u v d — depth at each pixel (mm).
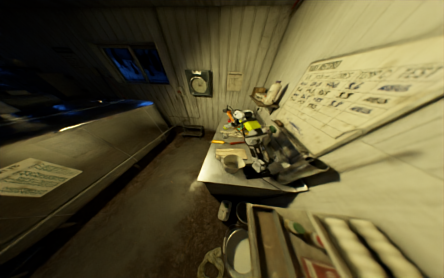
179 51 1117
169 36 1021
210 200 1064
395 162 225
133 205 996
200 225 879
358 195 277
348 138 308
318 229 241
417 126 205
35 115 734
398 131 227
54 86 1394
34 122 633
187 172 1369
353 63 324
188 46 1073
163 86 1485
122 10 913
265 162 481
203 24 930
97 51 1239
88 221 875
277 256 312
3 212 465
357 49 330
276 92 731
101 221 879
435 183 180
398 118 229
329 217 261
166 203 1023
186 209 983
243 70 1198
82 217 898
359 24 334
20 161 486
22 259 670
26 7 954
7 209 473
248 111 476
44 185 561
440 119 183
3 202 461
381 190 239
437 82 185
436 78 186
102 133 787
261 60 1103
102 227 844
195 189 1163
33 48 1254
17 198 492
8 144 451
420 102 199
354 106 305
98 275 642
